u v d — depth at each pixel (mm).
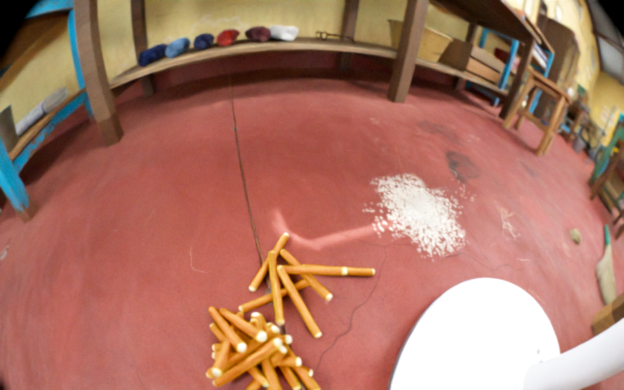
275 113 617
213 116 597
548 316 251
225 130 537
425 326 229
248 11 745
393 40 842
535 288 294
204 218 344
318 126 576
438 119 759
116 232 303
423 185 450
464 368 204
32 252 216
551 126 677
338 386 208
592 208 623
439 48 756
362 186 426
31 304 150
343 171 451
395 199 411
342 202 393
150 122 588
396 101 797
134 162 437
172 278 270
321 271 260
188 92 781
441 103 951
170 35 674
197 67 881
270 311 261
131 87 767
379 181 441
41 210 297
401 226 368
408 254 333
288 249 322
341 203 391
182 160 444
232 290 273
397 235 356
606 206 747
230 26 778
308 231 346
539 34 740
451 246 350
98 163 435
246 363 176
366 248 335
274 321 253
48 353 119
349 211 381
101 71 327
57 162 449
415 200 415
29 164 459
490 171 551
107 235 295
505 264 330
